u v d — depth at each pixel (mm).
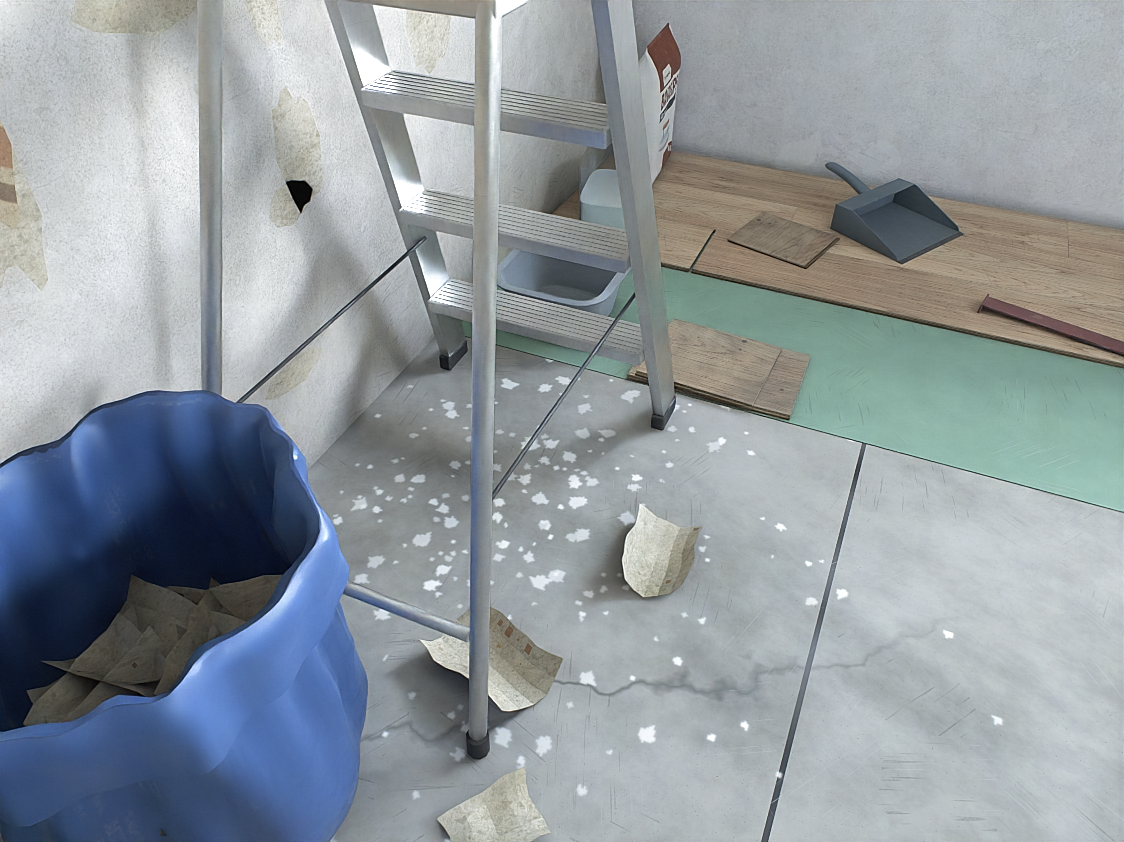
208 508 885
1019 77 1874
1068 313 1704
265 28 1032
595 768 995
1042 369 1575
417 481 1355
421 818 951
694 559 1185
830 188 2129
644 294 1178
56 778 595
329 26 1138
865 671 1093
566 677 1087
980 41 1863
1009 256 1874
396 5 704
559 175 2022
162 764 625
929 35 1896
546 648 1119
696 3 2056
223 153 1025
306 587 703
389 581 1203
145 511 893
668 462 1388
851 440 1429
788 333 1662
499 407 1494
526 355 1611
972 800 967
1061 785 980
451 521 1290
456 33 1434
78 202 862
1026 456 1397
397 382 1548
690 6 2066
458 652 1110
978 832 940
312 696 792
